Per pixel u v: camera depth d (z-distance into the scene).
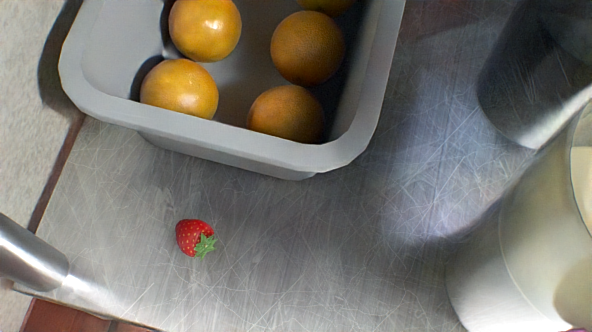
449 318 0.528
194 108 0.531
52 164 0.598
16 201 0.546
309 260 0.545
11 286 0.577
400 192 0.570
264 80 0.608
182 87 0.525
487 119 0.599
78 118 0.631
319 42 0.545
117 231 0.552
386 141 0.589
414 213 0.563
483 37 0.634
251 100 0.600
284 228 0.556
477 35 0.635
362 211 0.563
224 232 0.553
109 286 0.534
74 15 0.566
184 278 0.538
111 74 0.521
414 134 0.592
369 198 0.567
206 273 0.540
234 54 0.618
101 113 0.452
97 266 0.540
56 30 0.540
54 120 0.579
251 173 0.575
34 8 0.495
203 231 0.523
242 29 0.629
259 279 0.538
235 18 0.571
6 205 0.530
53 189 0.615
